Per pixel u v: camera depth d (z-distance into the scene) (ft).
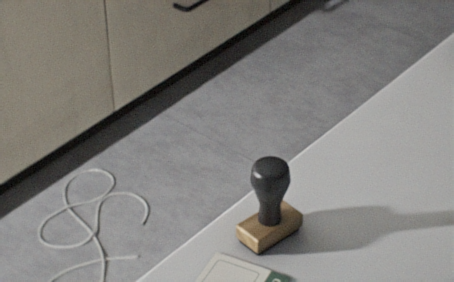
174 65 7.563
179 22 7.408
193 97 7.861
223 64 8.196
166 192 7.032
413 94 2.838
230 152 7.356
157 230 6.747
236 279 2.304
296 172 2.588
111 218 6.837
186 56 7.630
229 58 8.260
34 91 6.564
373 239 2.404
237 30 7.993
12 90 6.413
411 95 2.834
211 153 7.349
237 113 7.706
